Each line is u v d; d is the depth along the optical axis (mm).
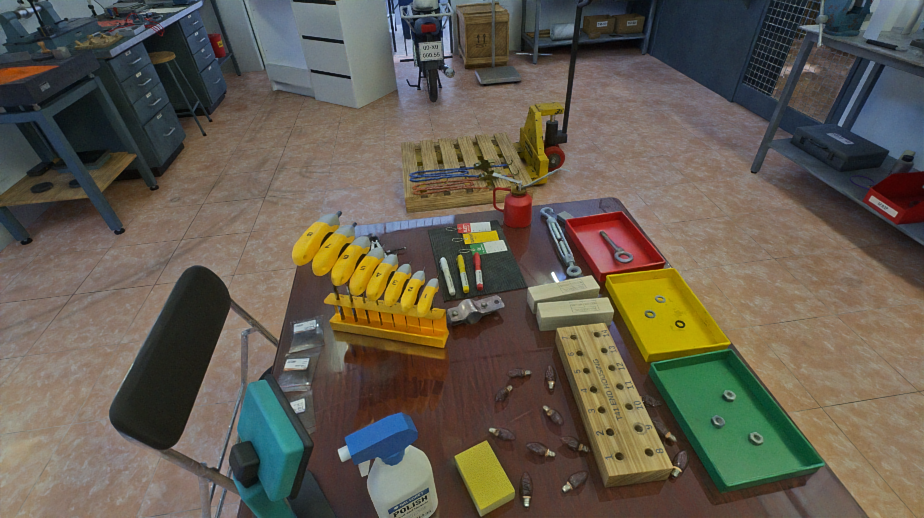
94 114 2896
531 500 703
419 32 3622
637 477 701
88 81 2557
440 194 2671
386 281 851
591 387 814
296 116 4045
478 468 717
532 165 2958
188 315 1035
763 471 721
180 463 908
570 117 3779
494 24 4499
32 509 1446
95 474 1528
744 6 3626
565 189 2869
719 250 2330
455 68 4989
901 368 1730
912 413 1584
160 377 904
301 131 3772
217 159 3414
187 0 3862
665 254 2322
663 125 3578
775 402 784
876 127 2693
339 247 836
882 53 2009
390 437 536
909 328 1881
